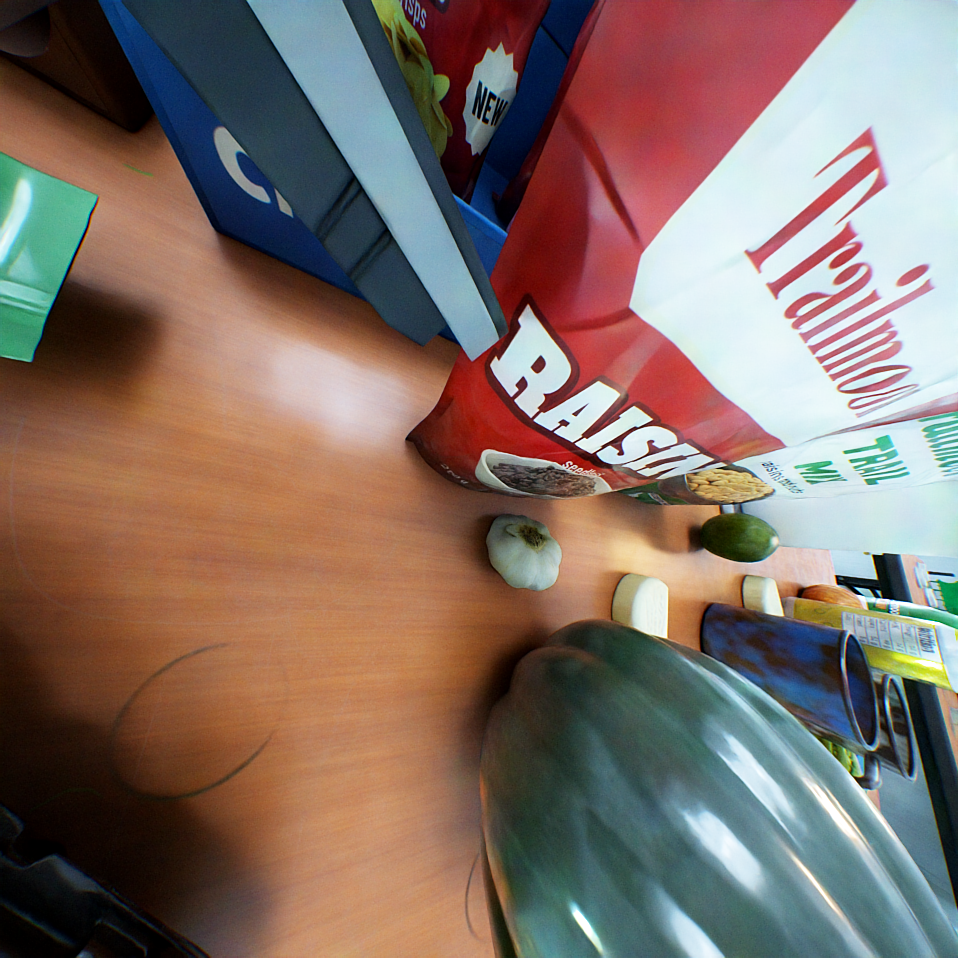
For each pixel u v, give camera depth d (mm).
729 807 60
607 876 58
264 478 112
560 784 72
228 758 94
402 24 99
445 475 146
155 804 85
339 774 107
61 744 78
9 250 70
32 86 99
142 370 100
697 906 52
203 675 94
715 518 245
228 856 90
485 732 109
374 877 107
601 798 66
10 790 73
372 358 142
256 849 93
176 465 100
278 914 93
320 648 111
